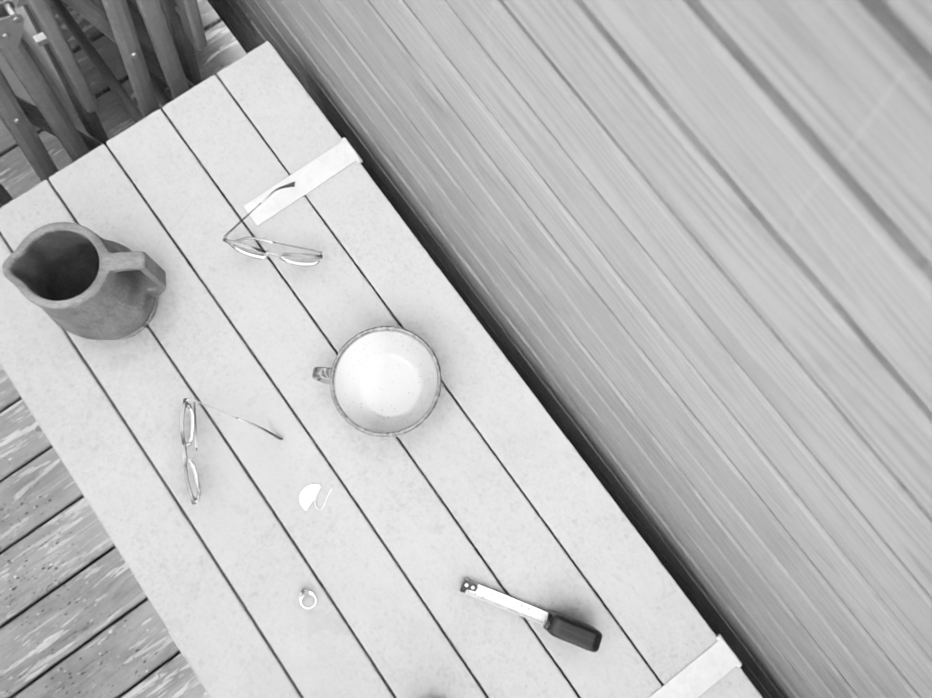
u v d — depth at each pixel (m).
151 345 1.139
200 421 1.118
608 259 0.683
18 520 1.673
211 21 1.908
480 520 1.095
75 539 1.666
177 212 1.179
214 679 1.051
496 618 1.070
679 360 0.685
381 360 1.124
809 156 0.384
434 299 1.157
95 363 1.133
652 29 0.428
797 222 0.422
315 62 1.246
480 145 0.801
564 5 0.490
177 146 1.200
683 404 0.751
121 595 1.645
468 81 0.713
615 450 1.092
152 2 1.252
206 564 1.080
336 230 1.176
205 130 1.206
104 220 1.175
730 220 0.476
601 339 0.844
